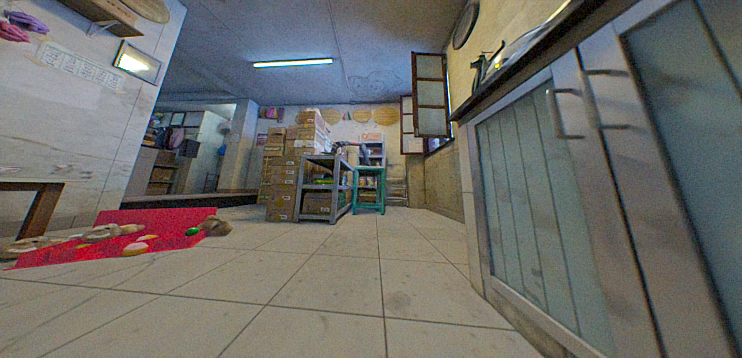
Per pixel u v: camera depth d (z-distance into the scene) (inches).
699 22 5.99
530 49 11.20
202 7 59.78
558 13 9.47
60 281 18.04
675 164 6.39
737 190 5.29
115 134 44.44
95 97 41.12
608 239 7.97
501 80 14.39
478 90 16.71
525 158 12.75
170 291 16.88
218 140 148.92
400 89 106.11
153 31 51.42
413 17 61.44
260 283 18.57
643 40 7.24
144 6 48.00
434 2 56.35
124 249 24.43
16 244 22.86
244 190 118.02
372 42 72.41
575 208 9.51
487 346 11.70
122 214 31.21
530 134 12.39
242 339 11.77
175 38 57.06
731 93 5.42
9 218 31.76
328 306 15.24
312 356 10.72
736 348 5.25
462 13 55.89
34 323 12.67
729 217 5.40
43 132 34.79
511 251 13.80
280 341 11.70
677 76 6.40
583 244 9.11
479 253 17.62
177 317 13.57
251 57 82.60
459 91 59.50
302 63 83.47
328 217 49.35
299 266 22.74
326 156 53.58
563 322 9.95
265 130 127.23
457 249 30.76
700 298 5.71
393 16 61.26
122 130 45.65
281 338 11.93
